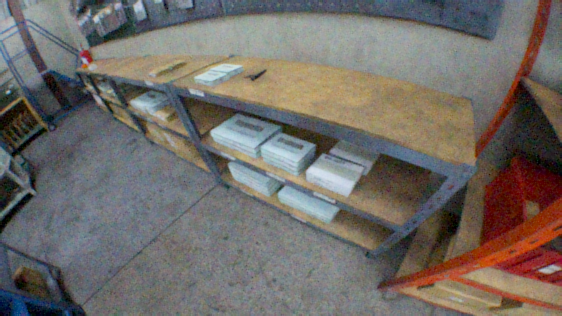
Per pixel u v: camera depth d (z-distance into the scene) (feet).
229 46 2.863
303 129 3.109
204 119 3.555
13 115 6.235
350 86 1.828
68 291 2.323
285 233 3.357
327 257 2.985
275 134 2.803
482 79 1.410
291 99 1.698
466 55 1.357
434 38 1.429
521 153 1.551
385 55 1.847
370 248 2.665
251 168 2.763
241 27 2.476
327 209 2.903
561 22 0.487
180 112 2.706
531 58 0.931
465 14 1.050
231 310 2.426
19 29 4.227
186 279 2.795
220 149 2.918
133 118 4.695
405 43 1.632
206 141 3.082
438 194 1.312
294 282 2.728
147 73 2.893
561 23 0.494
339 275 2.746
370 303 2.352
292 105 1.623
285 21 2.111
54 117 8.668
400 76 1.928
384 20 1.564
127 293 2.520
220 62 2.722
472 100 1.577
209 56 3.089
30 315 1.130
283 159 2.357
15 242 2.922
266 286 2.705
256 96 1.787
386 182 2.280
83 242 3.212
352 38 1.893
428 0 1.145
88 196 4.169
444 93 1.703
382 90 1.750
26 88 6.209
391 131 1.309
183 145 4.060
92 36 5.336
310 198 3.065
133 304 2.381
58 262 2.769
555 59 0.761
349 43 1.957
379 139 1.318
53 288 1.996
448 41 1.370
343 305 2.387
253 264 2.983
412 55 1.685
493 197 1.424
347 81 1.914
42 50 6.171
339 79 1.957
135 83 2.961
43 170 5.147
